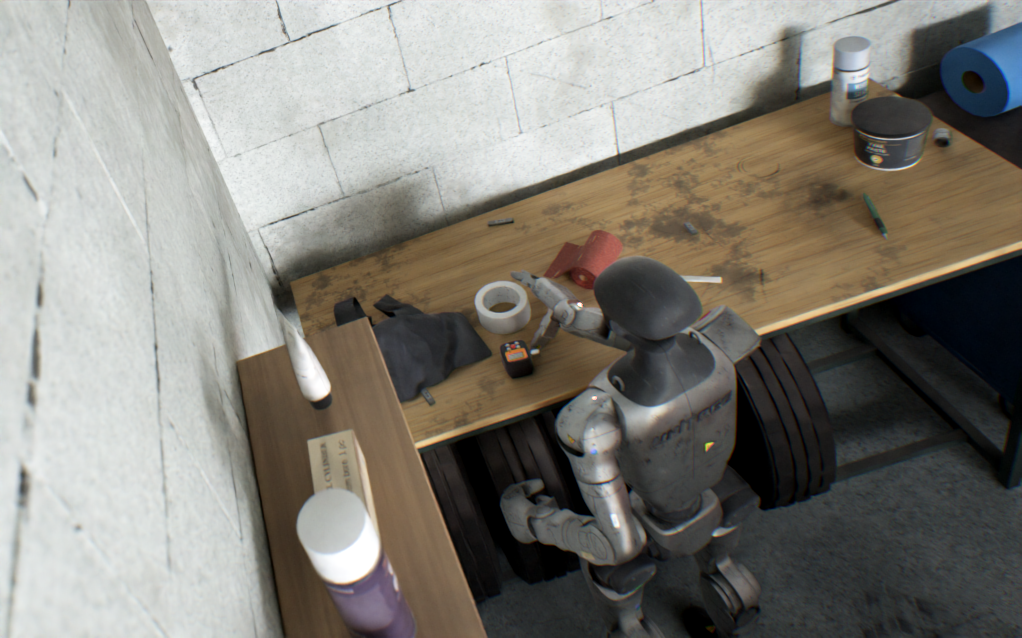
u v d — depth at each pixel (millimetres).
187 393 902
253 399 1196
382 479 1031
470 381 1780
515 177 2180
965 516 2054
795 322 1654
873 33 2077
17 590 413
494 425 1725
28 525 448
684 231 1899
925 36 2099
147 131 1251
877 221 1740
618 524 1334
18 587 415
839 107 1962
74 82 916
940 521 2063
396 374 1807
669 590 2143
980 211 1690
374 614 818
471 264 2037
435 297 1994
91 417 599
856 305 1664
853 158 1900
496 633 2200
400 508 994
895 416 2288
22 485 462
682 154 2087
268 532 1027
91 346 655
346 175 2115
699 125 2162
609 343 1607
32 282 584
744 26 2026
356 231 2210
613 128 2136
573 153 2162
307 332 2043
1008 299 1975
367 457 1062
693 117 2147
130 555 577
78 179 791
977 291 2061
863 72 1895
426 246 2135
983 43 1939
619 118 2122
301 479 1069
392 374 1810
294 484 1067
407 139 2081
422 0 1897
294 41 1912
